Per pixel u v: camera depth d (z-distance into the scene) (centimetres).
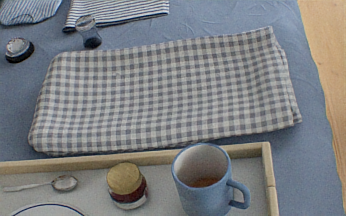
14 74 141.1
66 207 75.0
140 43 139.4
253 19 140.4
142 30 142.6
